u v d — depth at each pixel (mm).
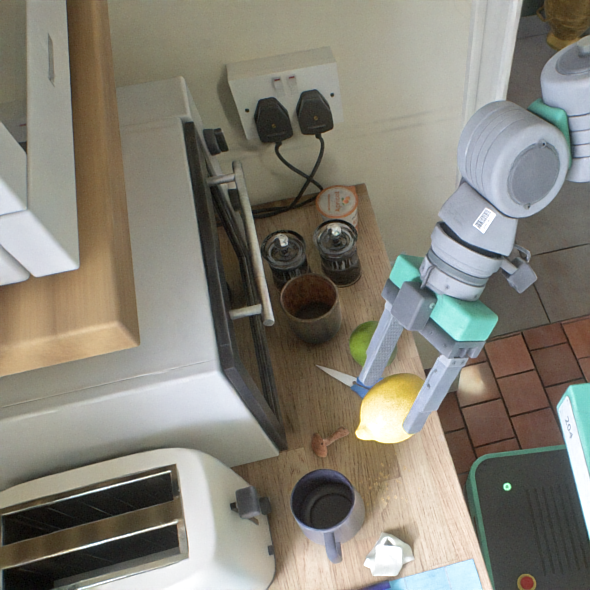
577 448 785
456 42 754
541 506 1392
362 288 851
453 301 472
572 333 1883
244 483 642
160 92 641
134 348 511
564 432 834
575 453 796
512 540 1359
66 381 498
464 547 700
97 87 412
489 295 1941
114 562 574
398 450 750
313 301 814
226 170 844
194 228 565
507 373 1824
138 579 500
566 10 2243
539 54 2426
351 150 870
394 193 976
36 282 345
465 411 1771
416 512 718
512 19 733
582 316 1916
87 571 585
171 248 555
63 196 331
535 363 1838
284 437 716
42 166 314
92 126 396
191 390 518
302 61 703
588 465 753
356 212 842
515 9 722
